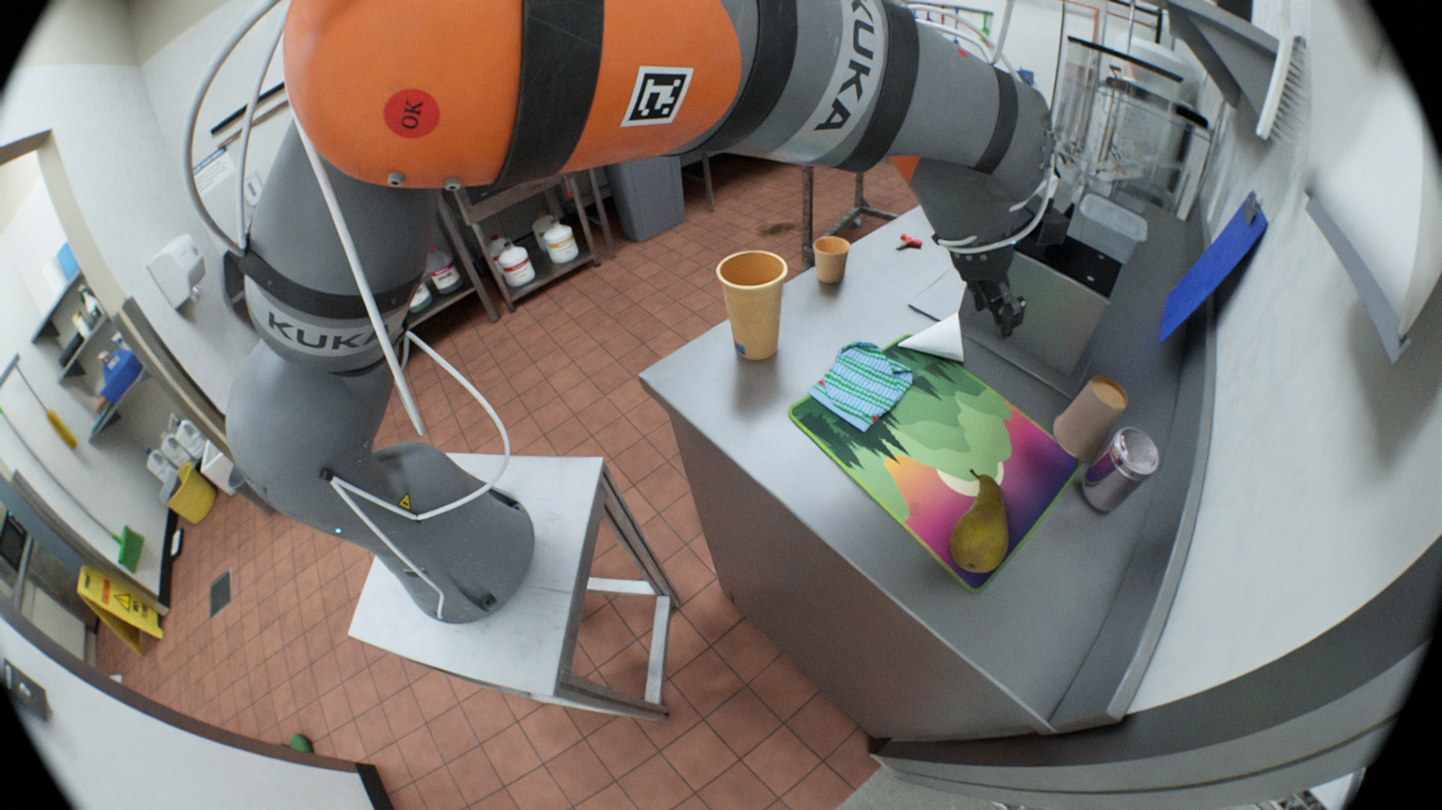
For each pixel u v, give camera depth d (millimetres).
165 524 1435
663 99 151
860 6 182
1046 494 436
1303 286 185
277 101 1399
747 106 184
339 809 592
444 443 1813
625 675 1126
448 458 540
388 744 937
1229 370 353
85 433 889
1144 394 504
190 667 950
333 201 148
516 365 2113
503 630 538
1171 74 509
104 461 1018
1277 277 254
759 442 549
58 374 693
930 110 225
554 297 2486
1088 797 203
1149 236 818
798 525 486
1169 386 504
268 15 1062
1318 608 65
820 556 513
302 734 883
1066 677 299
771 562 692
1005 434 502
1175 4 258
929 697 485
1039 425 505
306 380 309
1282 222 249
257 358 291
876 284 744
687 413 594
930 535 433
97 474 922
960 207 351
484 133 121
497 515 581
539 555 617
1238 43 226
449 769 907
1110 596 339
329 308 206
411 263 247
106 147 479
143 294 792
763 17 151
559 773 924
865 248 827
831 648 714
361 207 198
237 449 271
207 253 1397
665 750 968
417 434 1870
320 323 211
